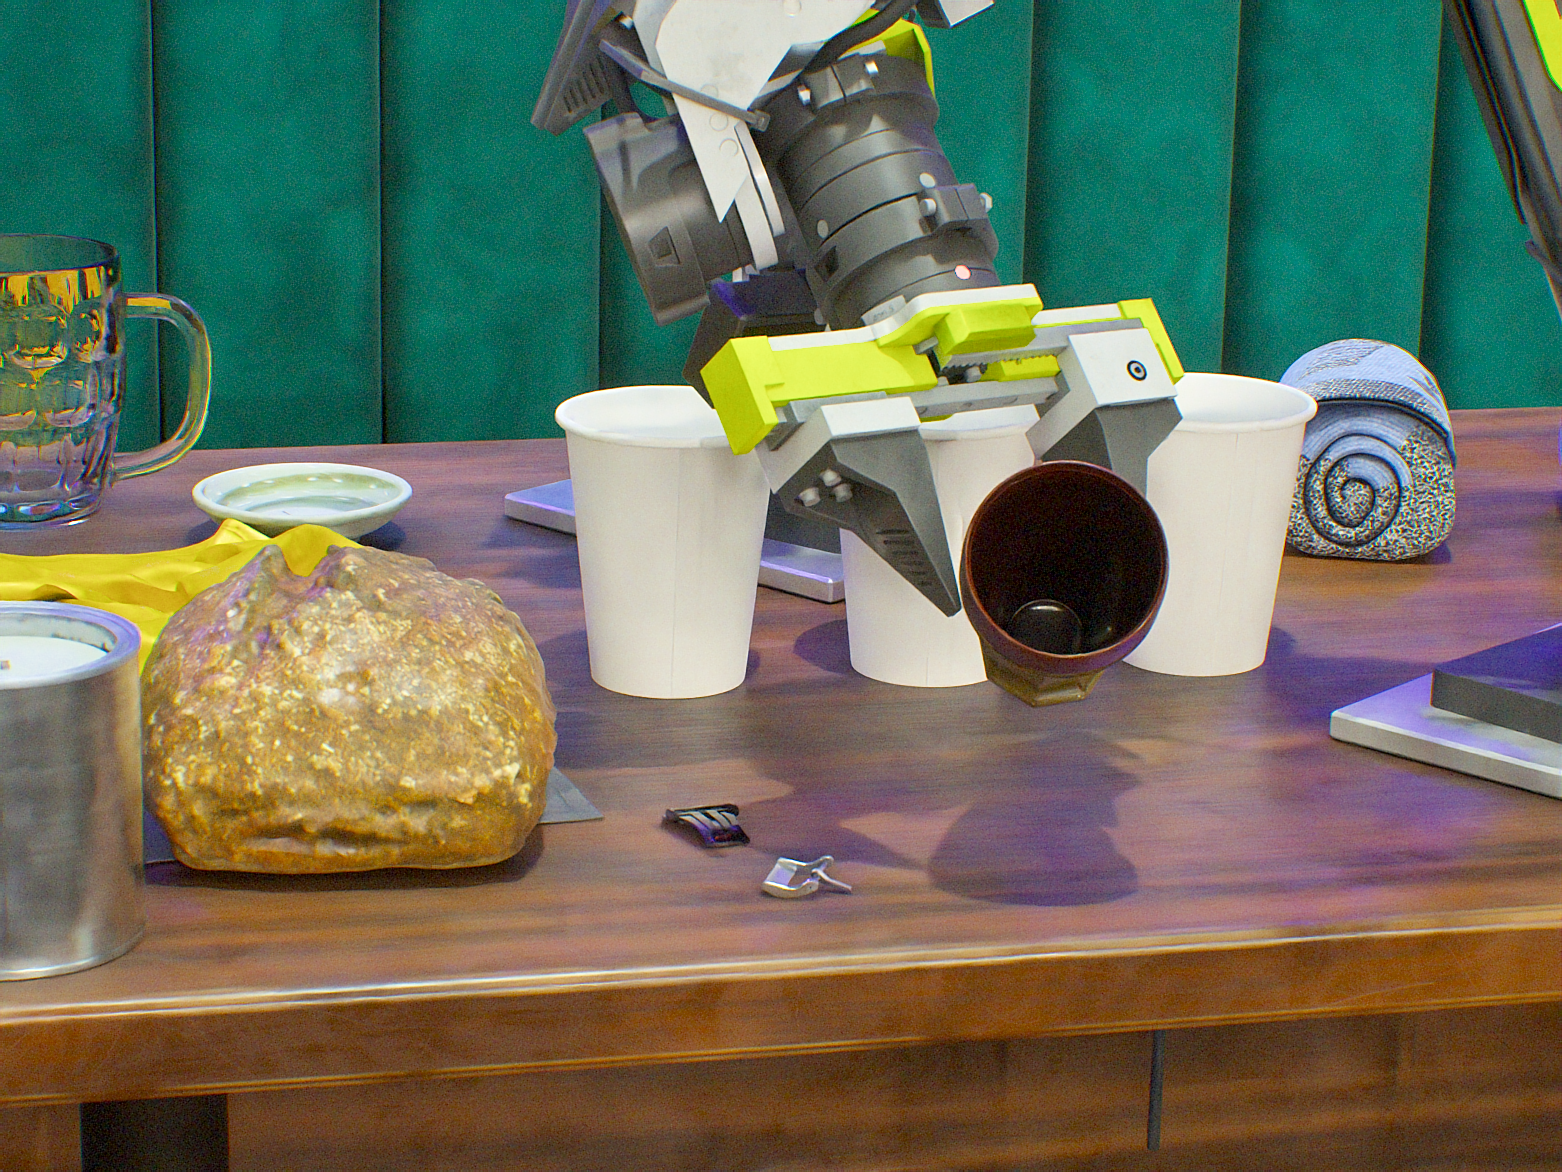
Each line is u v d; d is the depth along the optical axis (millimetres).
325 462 1807
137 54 2514
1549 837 1332
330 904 1243
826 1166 2296
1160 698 1478
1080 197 2680
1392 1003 1258
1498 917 1260
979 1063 2300
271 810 1243
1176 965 1236
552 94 1560
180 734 1252
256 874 1268
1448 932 1255
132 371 2567
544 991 1189
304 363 2588
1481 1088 2384
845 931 1230
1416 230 2748
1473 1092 2383
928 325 1274
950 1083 2299
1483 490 1806
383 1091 2218
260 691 1251
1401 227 2740
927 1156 2309
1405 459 1662
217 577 1518
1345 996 1253
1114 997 1234
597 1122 2254
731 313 1363
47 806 1161
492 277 2600
